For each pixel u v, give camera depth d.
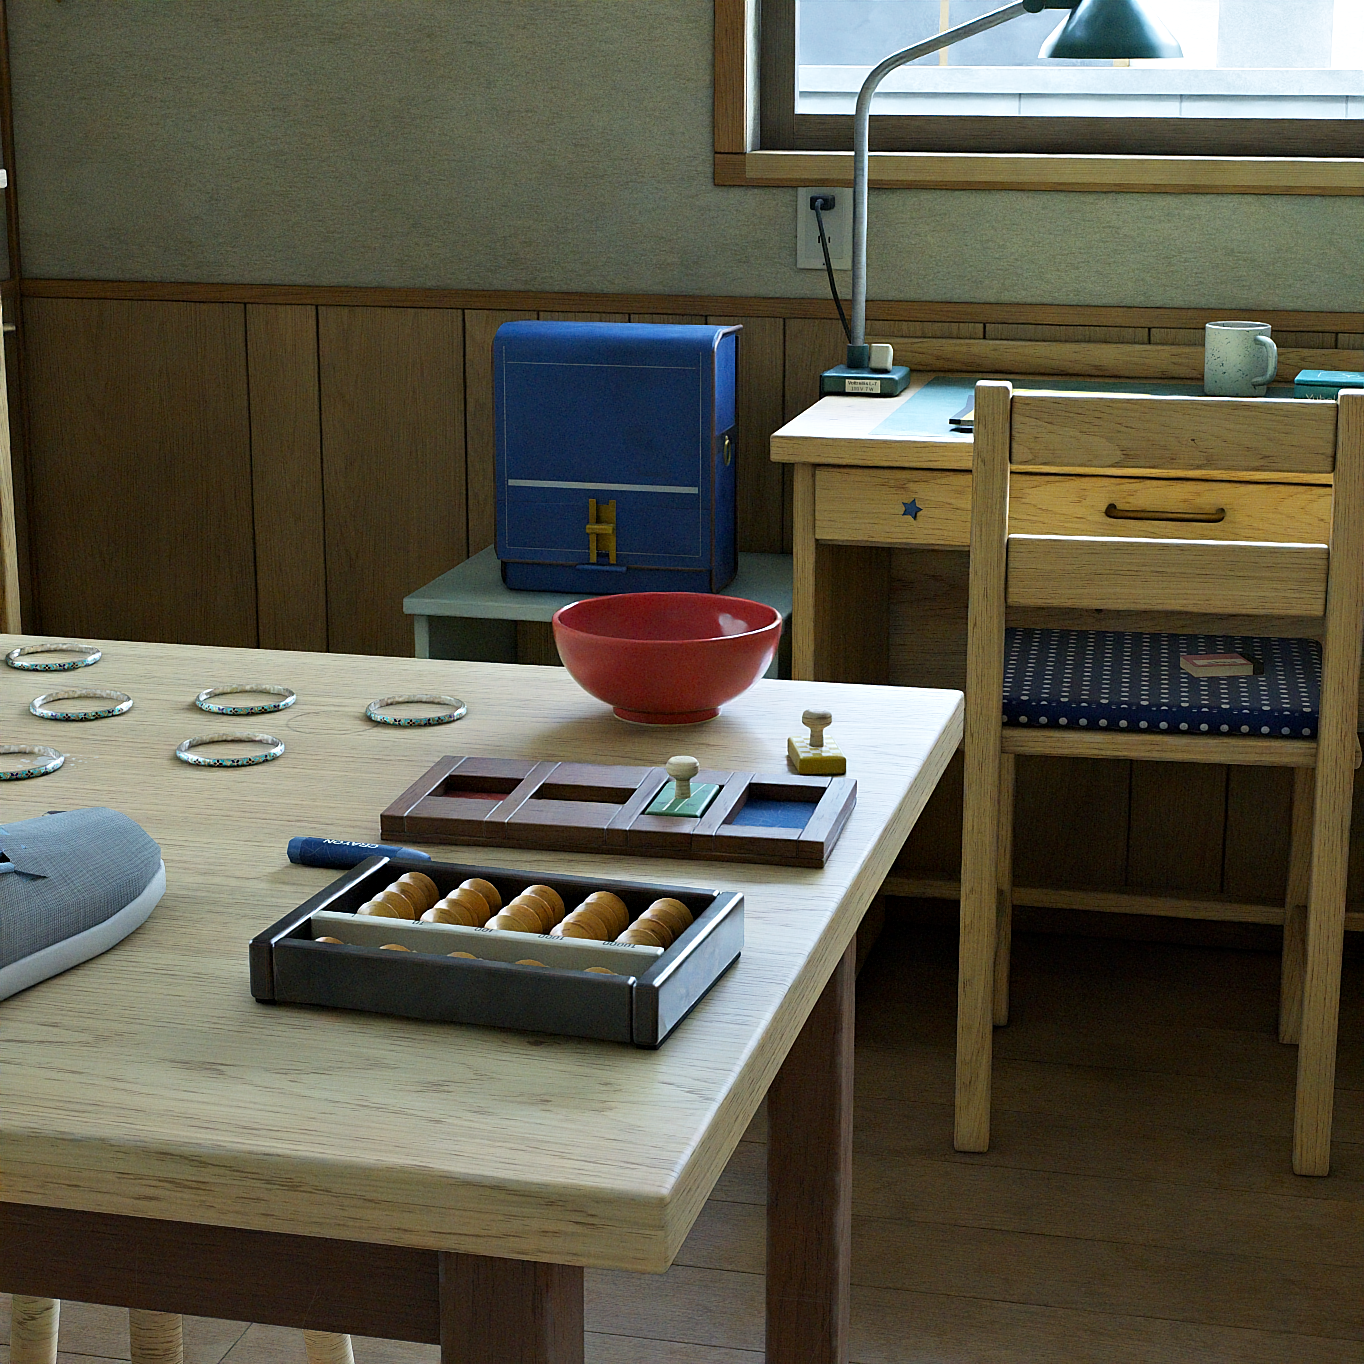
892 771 1.638
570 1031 1.204
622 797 1.551
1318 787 2.753
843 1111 1.829
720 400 3.267
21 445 3.786
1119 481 2.873
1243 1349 2.488
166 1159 1.102
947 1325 2.533
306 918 1.278
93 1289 1.206
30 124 3.685
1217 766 3.500
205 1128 1.115
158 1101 1.143
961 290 3.436
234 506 3.744
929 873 3.439
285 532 3.735
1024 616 3.479
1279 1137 2.955
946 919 3.634
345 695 1.819
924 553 3.490
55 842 1.318
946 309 3.440
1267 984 3.420
